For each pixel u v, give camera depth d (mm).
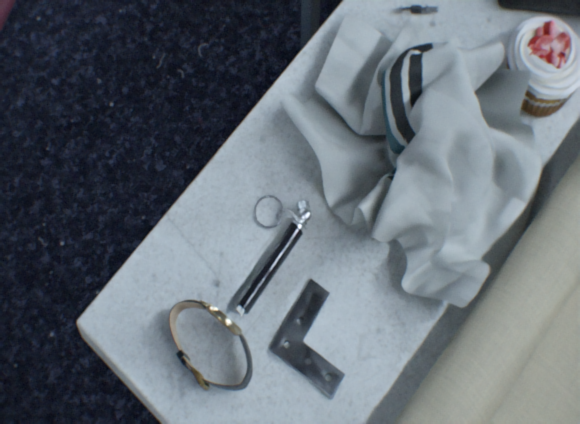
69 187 1848
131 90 1922
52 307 1765
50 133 1889
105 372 1723
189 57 1947
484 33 935
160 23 1976
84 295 1773
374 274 849
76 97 1916
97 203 1837
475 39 932
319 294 838
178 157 1870
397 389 813
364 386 814
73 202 1838
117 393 1709
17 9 1988
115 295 843
